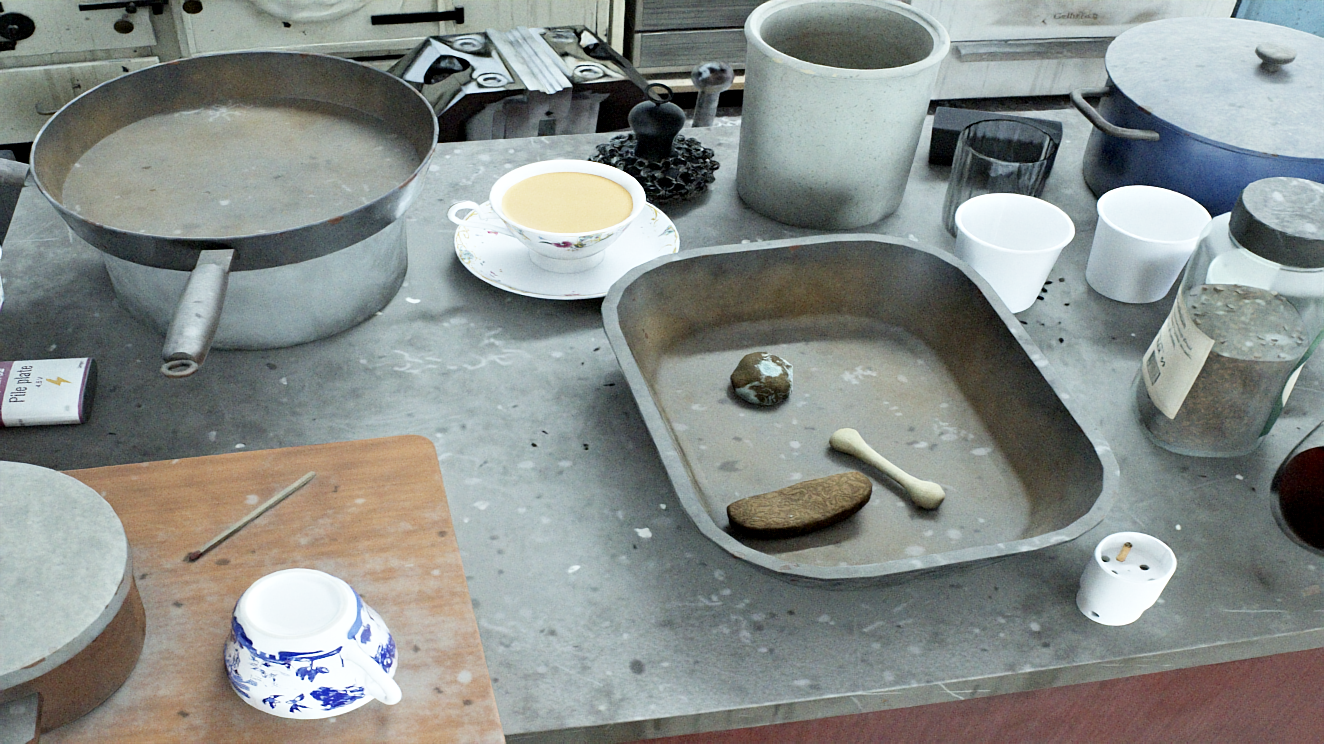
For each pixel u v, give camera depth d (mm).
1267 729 1002
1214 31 1157
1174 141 1082
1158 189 1078
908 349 1037
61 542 732
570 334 1037
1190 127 1062
